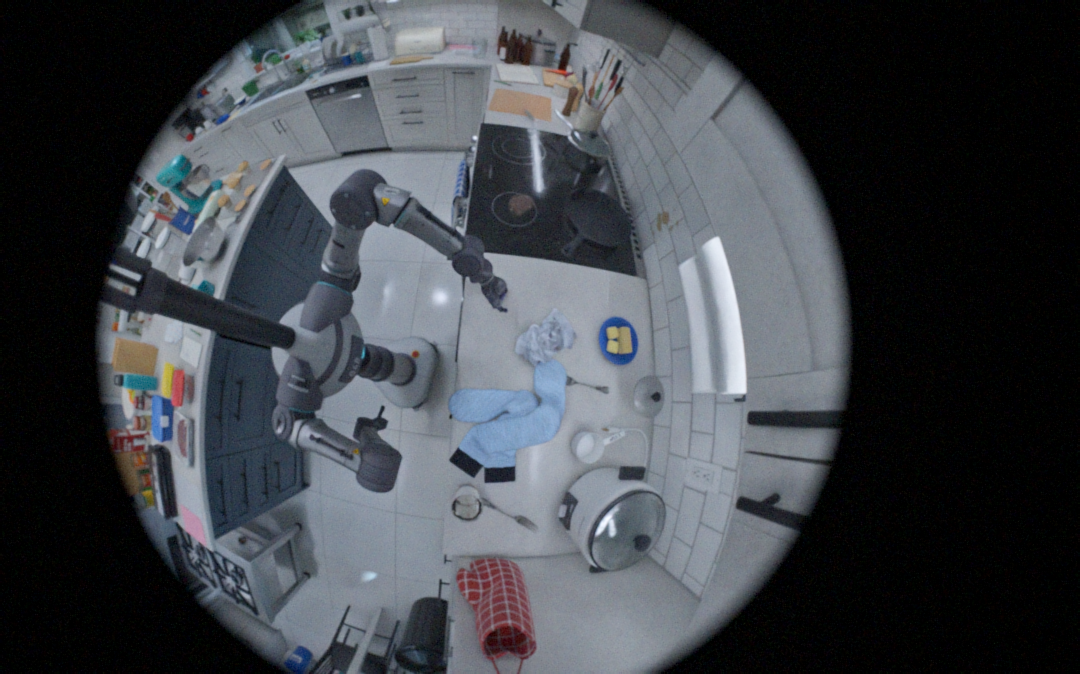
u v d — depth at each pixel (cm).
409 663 65.1
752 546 8.0
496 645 23.1
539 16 81.4
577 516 45.1
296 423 40.2
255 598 61.8
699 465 38.7
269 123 124.4
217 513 56.0
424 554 127.7
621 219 71.4
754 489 10.4
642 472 44.8
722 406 36.4
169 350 60.2
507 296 66.6
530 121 84.7
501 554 52.5
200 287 61.9
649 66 41.3
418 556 127.2
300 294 126.2
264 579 76.6
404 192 32.3
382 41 90.1
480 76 112.9
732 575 8.3
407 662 65.6
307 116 131.0
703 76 10.9
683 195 47.4
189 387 56.6
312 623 102.7
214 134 107.7
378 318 158.9
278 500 99.1
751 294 13.8
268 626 91.4
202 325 21.3
